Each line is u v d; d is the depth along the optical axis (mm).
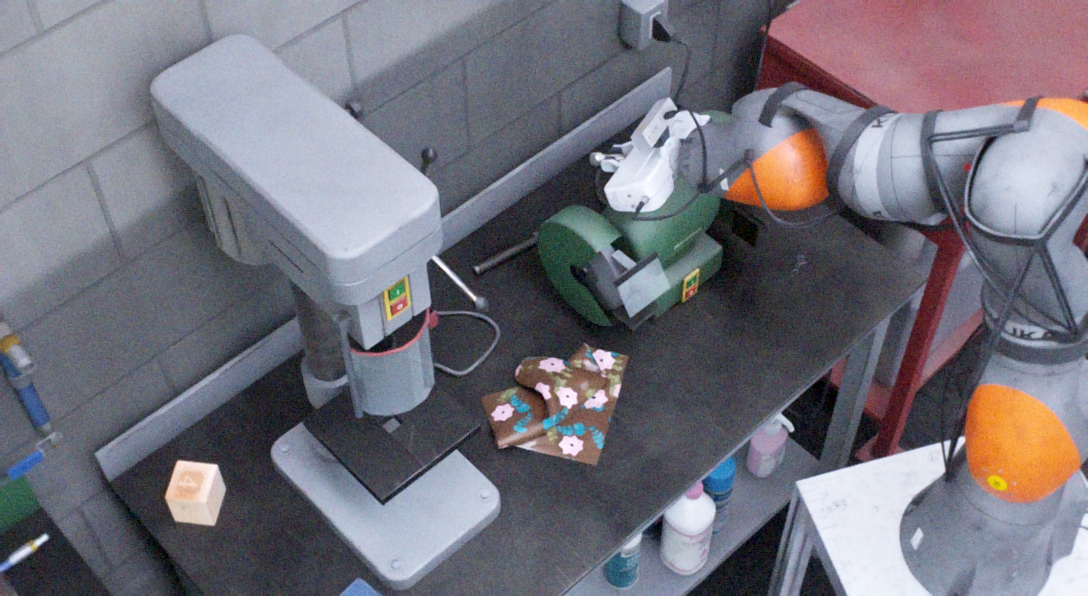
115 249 1832
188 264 1951
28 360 1633
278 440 2065
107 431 2038
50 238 1739
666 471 2066
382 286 1529
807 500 2236
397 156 1551
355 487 2014
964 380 3201
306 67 1886
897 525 2206
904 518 2194
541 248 2168
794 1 2746
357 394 1701
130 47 1651
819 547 2220
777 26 2543
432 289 2286
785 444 2748
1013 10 2569
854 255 2321
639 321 2087
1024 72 2463
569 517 2019
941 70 2467
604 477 2061
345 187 1522
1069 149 1558
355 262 1471
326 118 1590
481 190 2362
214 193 1711
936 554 2096
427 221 1517
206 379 2092
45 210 1706
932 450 2292
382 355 1634
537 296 2274
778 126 1847
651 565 2672
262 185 1526
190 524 2018
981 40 2517
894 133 1707
